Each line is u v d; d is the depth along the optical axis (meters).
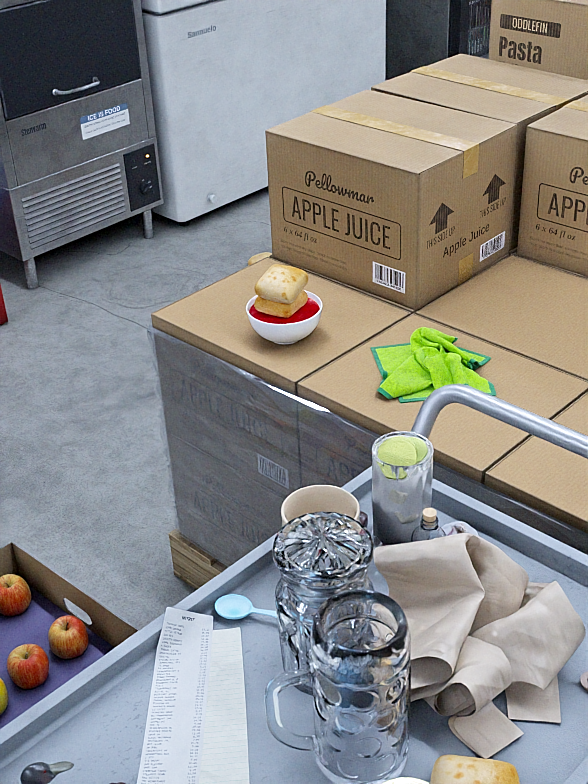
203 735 1.079
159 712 1.106
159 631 1.172
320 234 2.165
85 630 2.074
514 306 2.074
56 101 3.478
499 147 2.092
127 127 3.729
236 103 4.009
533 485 1.611
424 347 1.892
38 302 3.639
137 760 1.058
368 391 1.845
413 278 2.042
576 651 1.153
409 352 1.942
